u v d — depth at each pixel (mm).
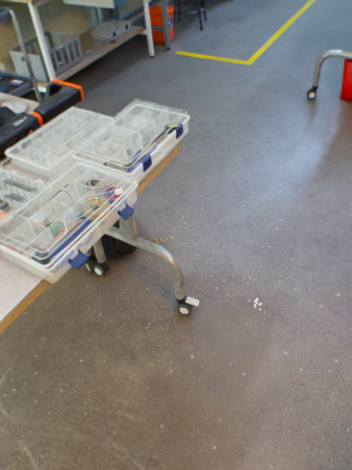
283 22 3898
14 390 1482
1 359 1578
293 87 2947
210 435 1307
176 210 2110
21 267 876
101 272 1804
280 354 1482
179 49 3671
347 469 1205
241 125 2650
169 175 2337
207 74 3247
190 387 1424
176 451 1284
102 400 1423
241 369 1454
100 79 3367
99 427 1359
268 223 1974
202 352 1514
